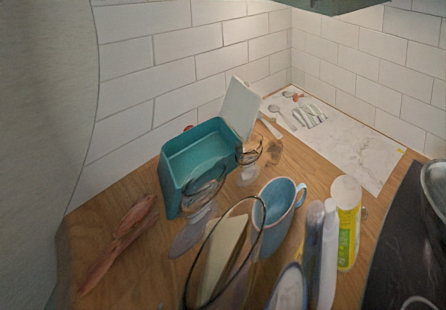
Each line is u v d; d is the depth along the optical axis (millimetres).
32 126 685
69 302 647
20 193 717
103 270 638
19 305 793
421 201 654
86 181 758
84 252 691
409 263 599
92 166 752
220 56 917
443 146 798
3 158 685
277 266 592
